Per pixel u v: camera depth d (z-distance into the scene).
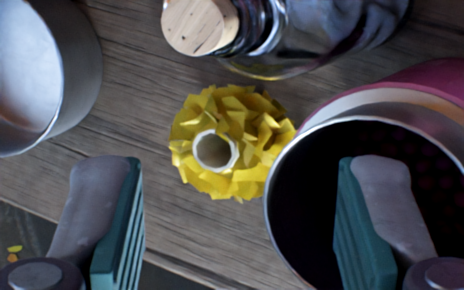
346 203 0.188
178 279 1.303
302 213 0.257
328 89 0.314
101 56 0.345
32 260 0.160
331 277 0.247
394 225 0.172
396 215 0.175
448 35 0.292
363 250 0.169
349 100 0.244
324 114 0.248
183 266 0.357
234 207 0.341
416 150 0.288
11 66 0.365
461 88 0.247
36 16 0.354
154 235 0.359
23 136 0.363
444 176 0.285
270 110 0.305
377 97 0.240
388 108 0.230
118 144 0.356
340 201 0.196
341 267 0.195
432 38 0.294
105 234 0.170
